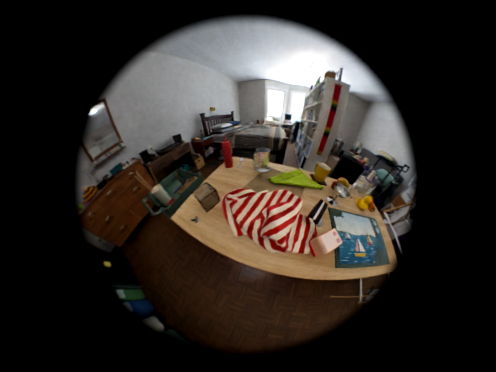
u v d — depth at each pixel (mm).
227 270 652
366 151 1389
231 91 2472
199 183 511
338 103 622
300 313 273
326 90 593
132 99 428
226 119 2904
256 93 2719
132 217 693
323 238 173
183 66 744
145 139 919
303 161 1702
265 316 312
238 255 228
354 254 148
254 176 506
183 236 879
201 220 315
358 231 201
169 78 716
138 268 436
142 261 520
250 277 602
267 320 279
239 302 424
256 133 1913
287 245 222
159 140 1174
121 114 397
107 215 355
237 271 647
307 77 1415
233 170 557
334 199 330
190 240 854
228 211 325
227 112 2797
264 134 1784
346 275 114
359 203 276
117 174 503
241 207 317
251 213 315
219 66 1248
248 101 3068
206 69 1197
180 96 1133
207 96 1732
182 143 1416
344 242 193
